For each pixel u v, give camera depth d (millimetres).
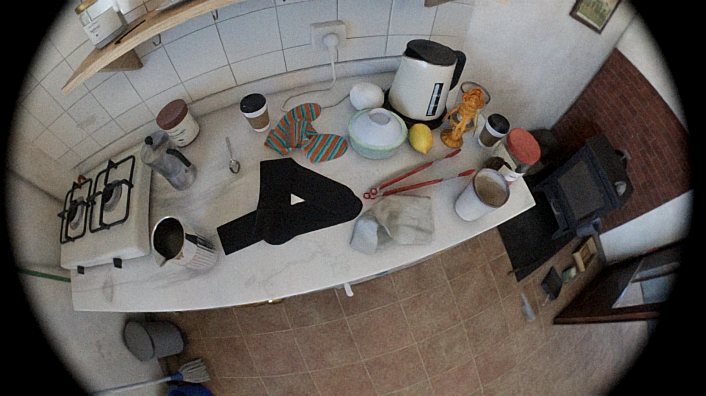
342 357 1083
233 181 556
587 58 797
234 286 446
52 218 497
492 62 804
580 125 1318
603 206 836
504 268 1306
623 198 727
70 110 338
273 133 613
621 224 1010
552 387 785
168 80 494
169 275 440
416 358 1071
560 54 768
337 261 481
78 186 436
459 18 574
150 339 732
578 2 410
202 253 408
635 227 855
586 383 694
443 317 1186
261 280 457
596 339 897
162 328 912
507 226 1434
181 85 534
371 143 536
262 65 597
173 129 523
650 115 585
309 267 474
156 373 760
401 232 496
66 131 376
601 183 837
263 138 612
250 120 563
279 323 1165
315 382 996
